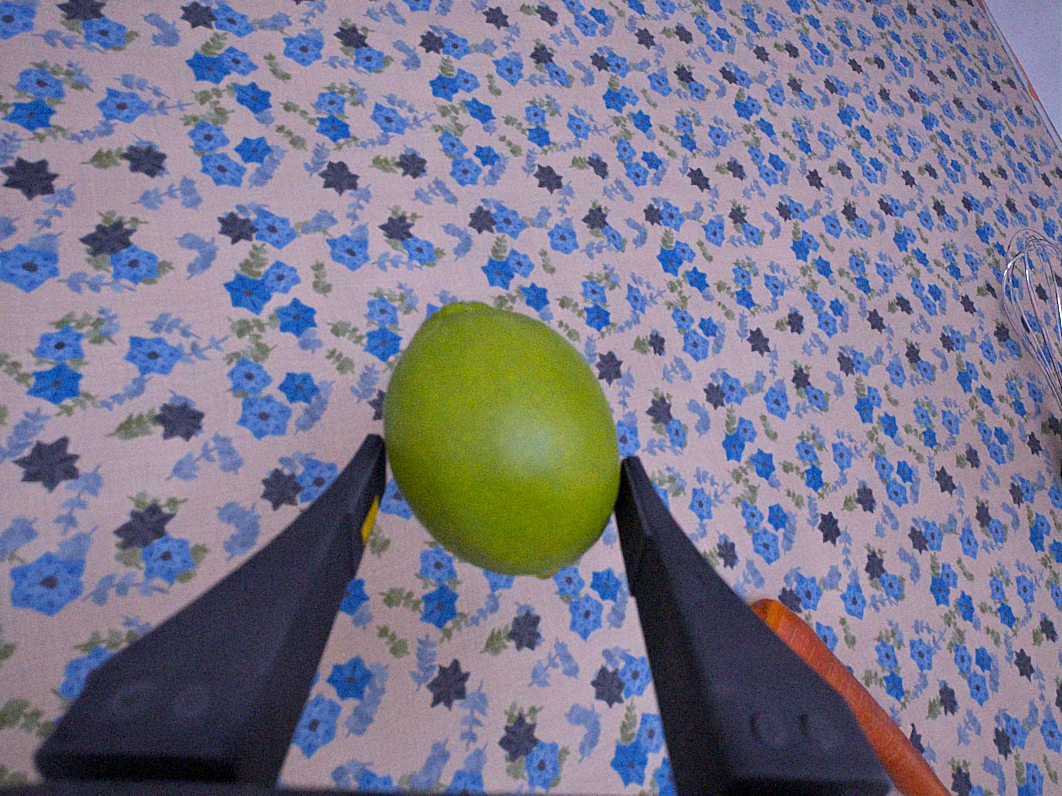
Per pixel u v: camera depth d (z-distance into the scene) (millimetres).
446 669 222
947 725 309
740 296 352
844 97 474
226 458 216
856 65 499
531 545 117
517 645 235
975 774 306
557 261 306
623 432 288
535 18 357
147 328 219
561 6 372
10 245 211
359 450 131
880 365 383
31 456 194
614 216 330
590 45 371
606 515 128
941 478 371
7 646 177
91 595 188
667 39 405
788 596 296
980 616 345
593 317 303
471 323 124
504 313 131
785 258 380
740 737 77
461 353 117
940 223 471
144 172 237
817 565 309
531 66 343
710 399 317
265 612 86
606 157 345
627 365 301
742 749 75
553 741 229
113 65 246
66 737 67
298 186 262
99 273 219
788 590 297
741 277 357
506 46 341
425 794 60
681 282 336
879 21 543
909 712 302
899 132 491
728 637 92
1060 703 348
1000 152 556
